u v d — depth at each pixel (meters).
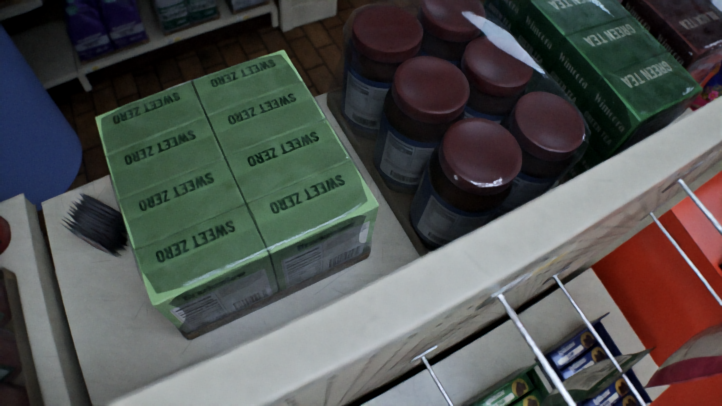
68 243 0.480
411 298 0.213
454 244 0.228
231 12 2.012
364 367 0.290
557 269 0.510
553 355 0.900
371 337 0.202
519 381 0.870
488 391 0.845
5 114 1.276
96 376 0.418
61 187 1.651
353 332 0.203
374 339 0.202
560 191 0.248
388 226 0.527
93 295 0.456
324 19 2.247
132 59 1.932
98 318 0.446
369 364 0.288
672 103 0.447
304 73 2.064
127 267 0.475
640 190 0.254
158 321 0.452
